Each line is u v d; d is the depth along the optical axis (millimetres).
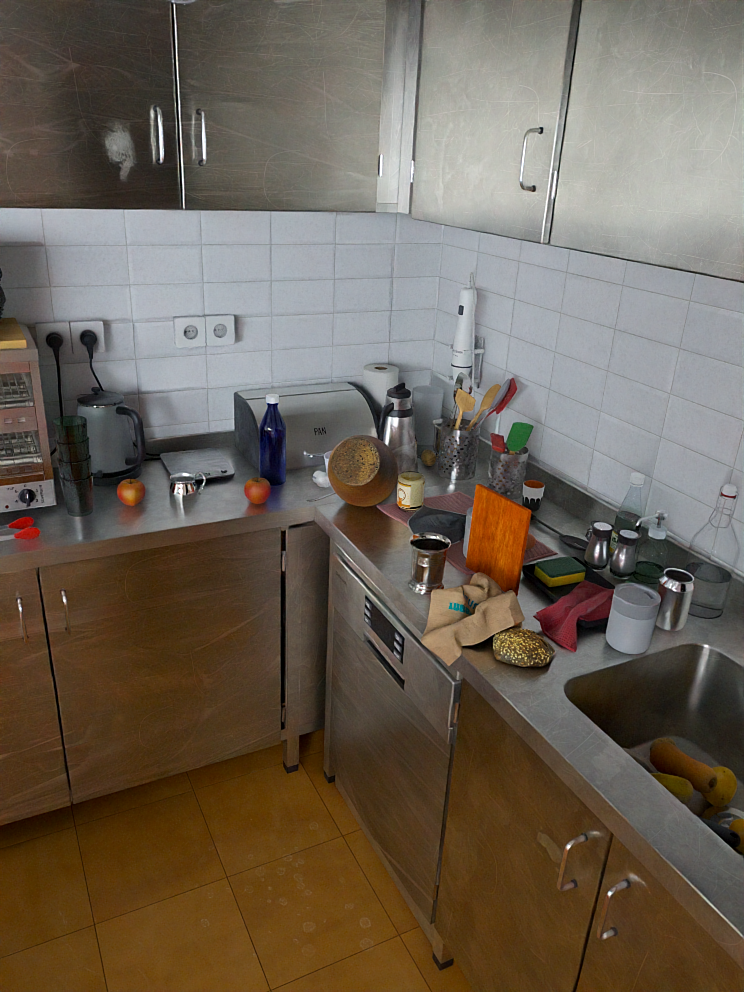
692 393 1686
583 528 1982
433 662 1611
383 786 1952
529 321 2141
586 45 1374
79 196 1690
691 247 1239
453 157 1781
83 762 2043
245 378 2363
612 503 1957
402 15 1863
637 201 1323
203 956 1866
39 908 1961
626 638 1462
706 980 1044
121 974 1817
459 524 1925
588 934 1275
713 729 1540
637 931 1156
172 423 2318
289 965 1855
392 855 1969
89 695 1973
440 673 1590
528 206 1575
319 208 1935
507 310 2221
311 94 1821
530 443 2216
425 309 2551
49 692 1919
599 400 1944
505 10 1550
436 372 2621
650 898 1120
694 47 1182
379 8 1813
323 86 1825
